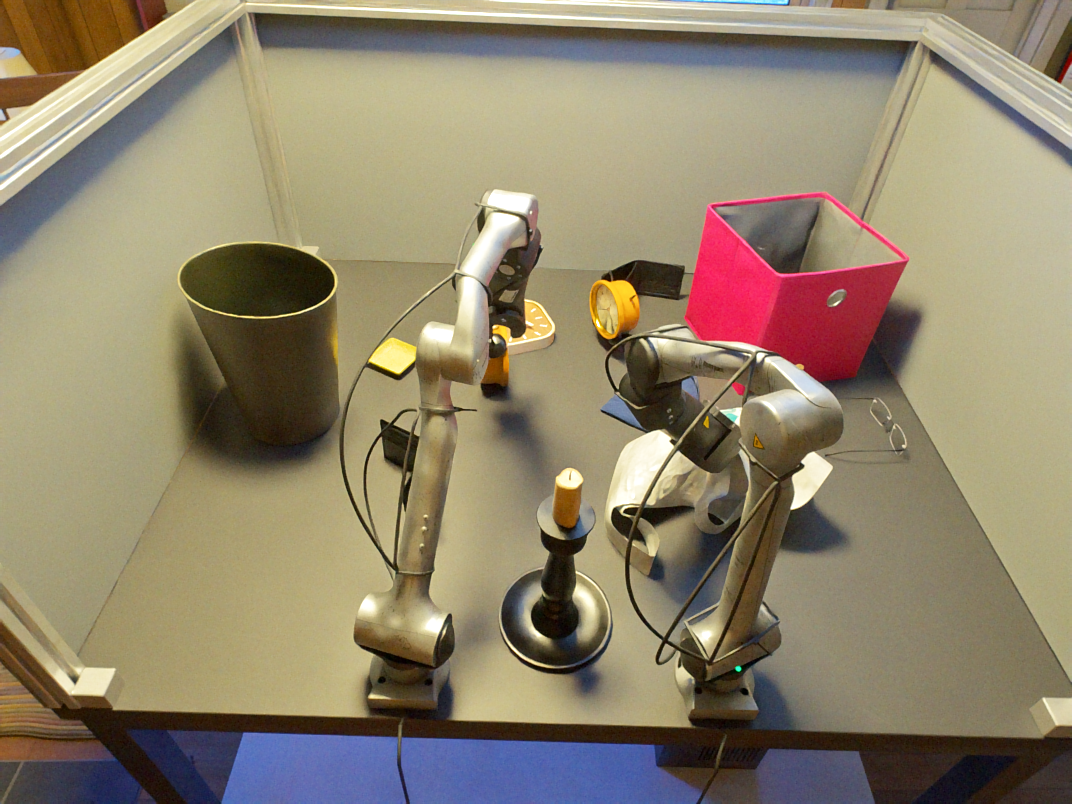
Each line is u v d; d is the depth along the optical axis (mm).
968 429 1191
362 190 1578
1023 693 938
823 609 1023
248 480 1168
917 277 1365
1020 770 989
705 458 1004
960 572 1081
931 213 1325
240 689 905
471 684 921
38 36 2991
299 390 1142
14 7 2843
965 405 1202
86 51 3285
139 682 907
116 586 1010
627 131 1480
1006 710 920
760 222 1441
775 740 909
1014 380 1084
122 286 1004
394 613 837
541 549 1085
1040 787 1688
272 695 900
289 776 1430
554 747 1491
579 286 1648
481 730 903
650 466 1106
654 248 1666
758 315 1267
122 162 993
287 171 1549
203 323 1069
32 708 1733
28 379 821
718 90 1421
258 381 1114
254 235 1477
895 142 1446
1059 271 1000
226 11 1237
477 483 1181
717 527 1044
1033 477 1036
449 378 811
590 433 1281
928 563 1091
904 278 1412
